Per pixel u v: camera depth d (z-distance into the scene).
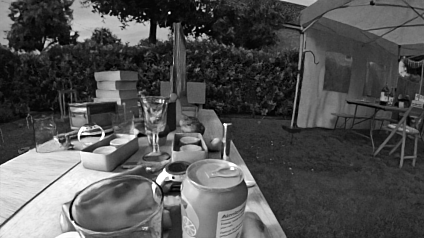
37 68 4.038
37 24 8.715
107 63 4.289
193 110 1.193
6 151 1.562
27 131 2.378
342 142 2.593
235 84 4.537
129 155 0.429
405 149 2.215
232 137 2.643
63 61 4.180
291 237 0.840
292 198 1.196
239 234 0.156
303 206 1.098
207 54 4.449
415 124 1.600
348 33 2.771
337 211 1.018
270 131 3.115
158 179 0.253
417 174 1.350
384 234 0.742
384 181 1.335
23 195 0.227
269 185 1.374
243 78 4.500
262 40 6.763
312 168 1.676
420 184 1.151
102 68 4.235
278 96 4.825
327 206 1.058
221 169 0.168
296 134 2.917
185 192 0.144
